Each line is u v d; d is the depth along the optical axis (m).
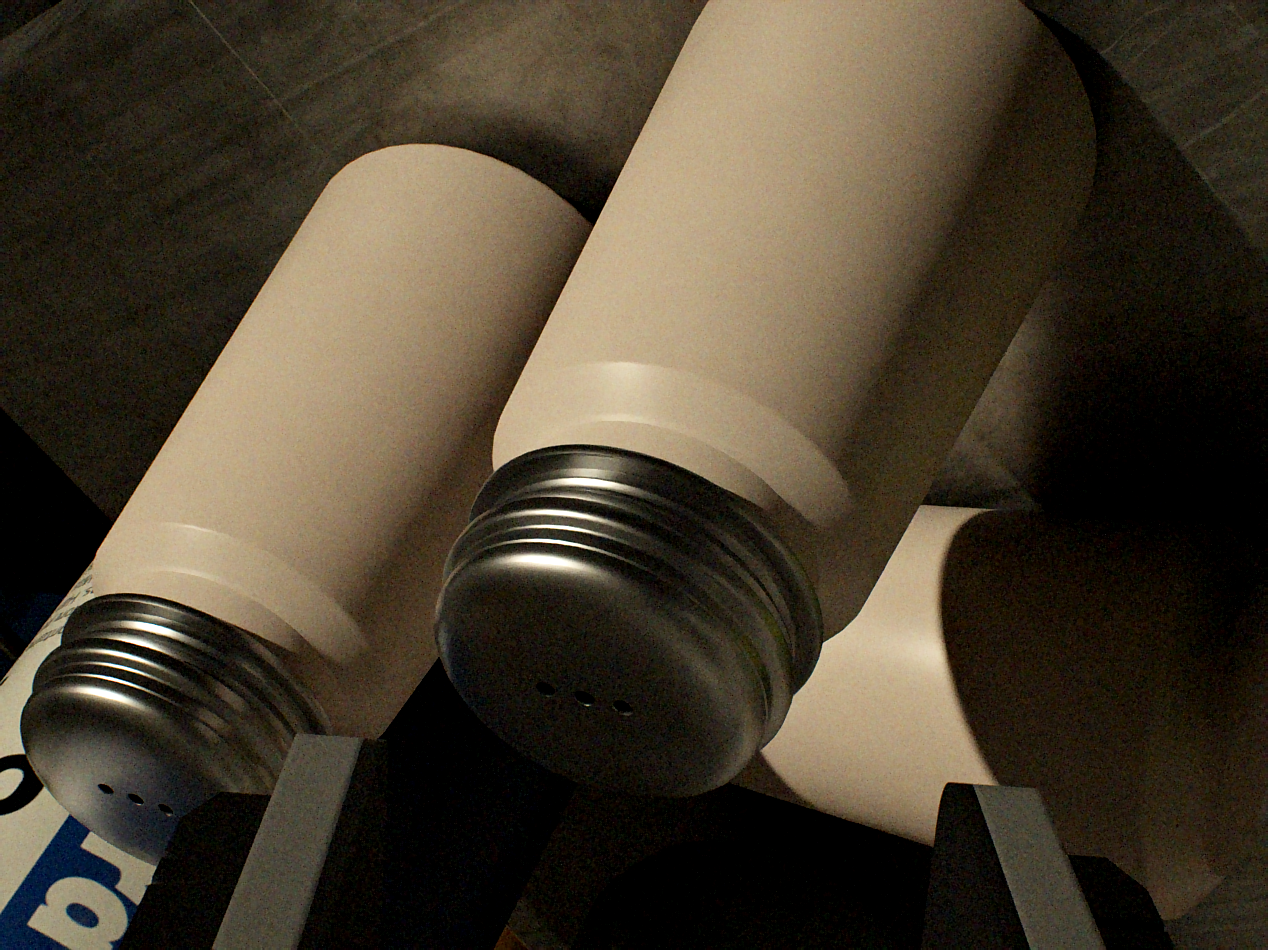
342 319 0.305
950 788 0.165
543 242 0.321
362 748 0.163
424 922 0.337
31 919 0.305
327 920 0.137
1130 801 0.294
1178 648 0.294
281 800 0.153
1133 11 0.276
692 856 0.408
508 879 0.360
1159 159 0.289
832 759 0.321
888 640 0.314
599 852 0.457
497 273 0.315
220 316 0.384
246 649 0.276
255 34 0.335
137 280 0.386
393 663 0.290
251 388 0.299
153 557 0.286
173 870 0.150
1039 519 0.322
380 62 0.329
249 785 0.272
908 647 0.312
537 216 0.322
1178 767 0.294
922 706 0.310
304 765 0.159
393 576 0.290
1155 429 0.321
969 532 0.321
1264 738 0.325
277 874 0.142
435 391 0.302
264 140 0.350
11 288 0.402
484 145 0.333
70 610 0.359
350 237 0.317
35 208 0.383
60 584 1.750
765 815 0.425
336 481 0.289
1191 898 0.311
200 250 0.374
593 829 0.452
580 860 0.462
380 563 0.288
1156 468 0.326
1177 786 0.295
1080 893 0.149
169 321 0.391
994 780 0.306
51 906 0.306
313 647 0.284
